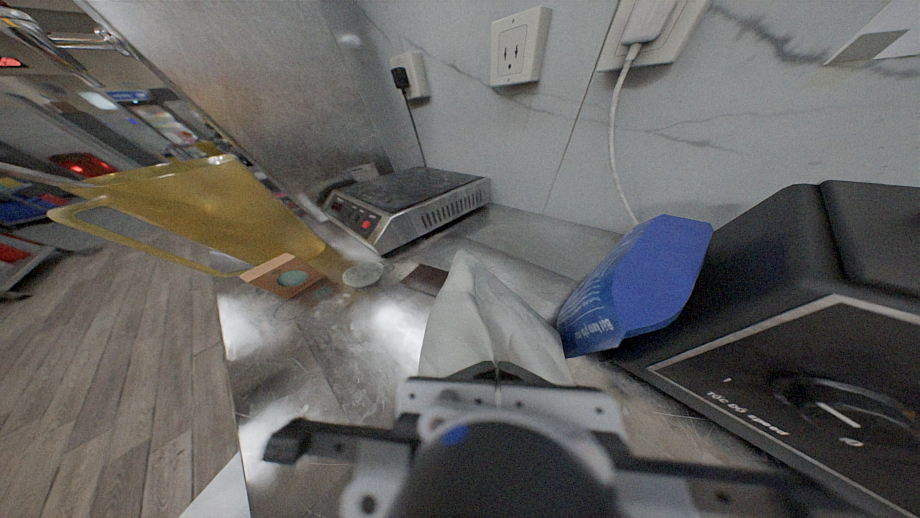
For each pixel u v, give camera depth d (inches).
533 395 2.84
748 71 8.20
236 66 13.09
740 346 5.16
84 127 191.09
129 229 97.35
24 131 150.09
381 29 16.56
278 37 13.54
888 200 5.68
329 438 2.73
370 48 18.58
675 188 12.43
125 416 32.58
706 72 8.81
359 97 18.46
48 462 28.72
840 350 4.16
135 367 39.29
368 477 2.00
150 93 174.40
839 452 4.69
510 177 19.62
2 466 28.80
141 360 40.40
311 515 6.12
